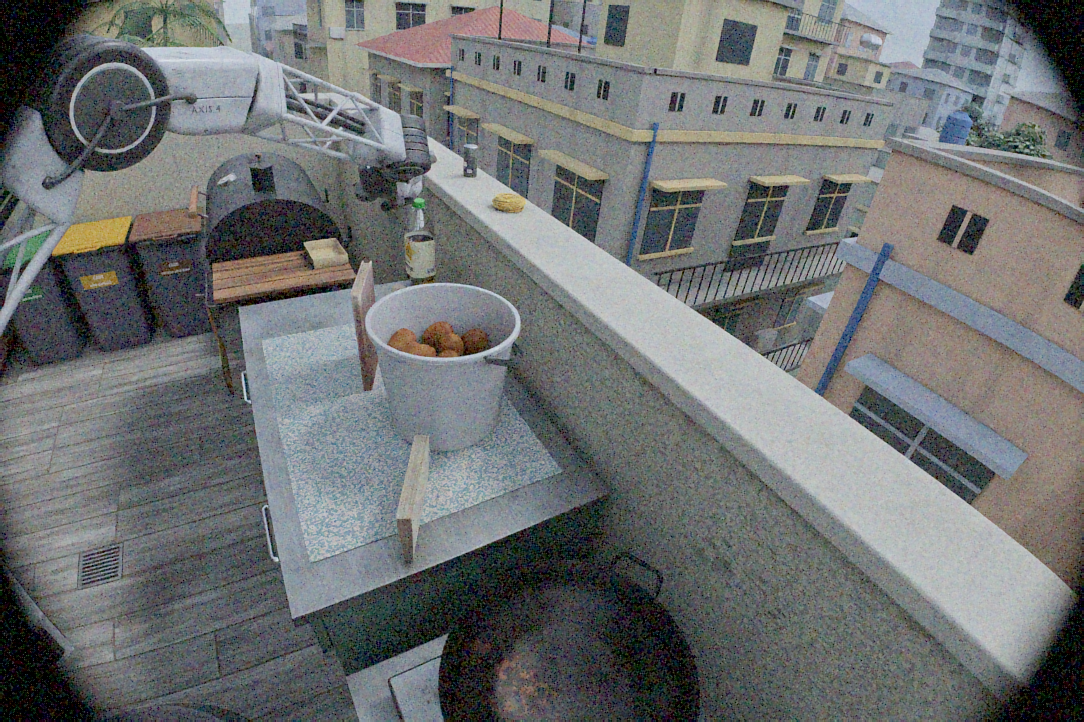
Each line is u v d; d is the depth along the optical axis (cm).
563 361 105.5
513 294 119.3
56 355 220.5
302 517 81.9
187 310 245.4
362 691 76.2
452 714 59.0
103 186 224.5
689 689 63.4
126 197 233.0
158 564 148.9
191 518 165.1
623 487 96.0
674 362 77.7
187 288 239.5
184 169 241.2
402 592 79.6
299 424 99.7
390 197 91.7
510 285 119.7
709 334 86.0
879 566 51.0
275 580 151.4
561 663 72.1
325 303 139.5
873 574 51.8
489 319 104.4
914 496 58.2
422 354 90.3
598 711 66.8
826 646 61.4
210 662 127.5
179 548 154.9
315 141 62.8
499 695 66.6
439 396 87.5
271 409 102.5
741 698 78.1
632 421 88.8
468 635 68.7
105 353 232.9
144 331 239.5
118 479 173.3
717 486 73.8
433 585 83.0
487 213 125.3
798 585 63.9
